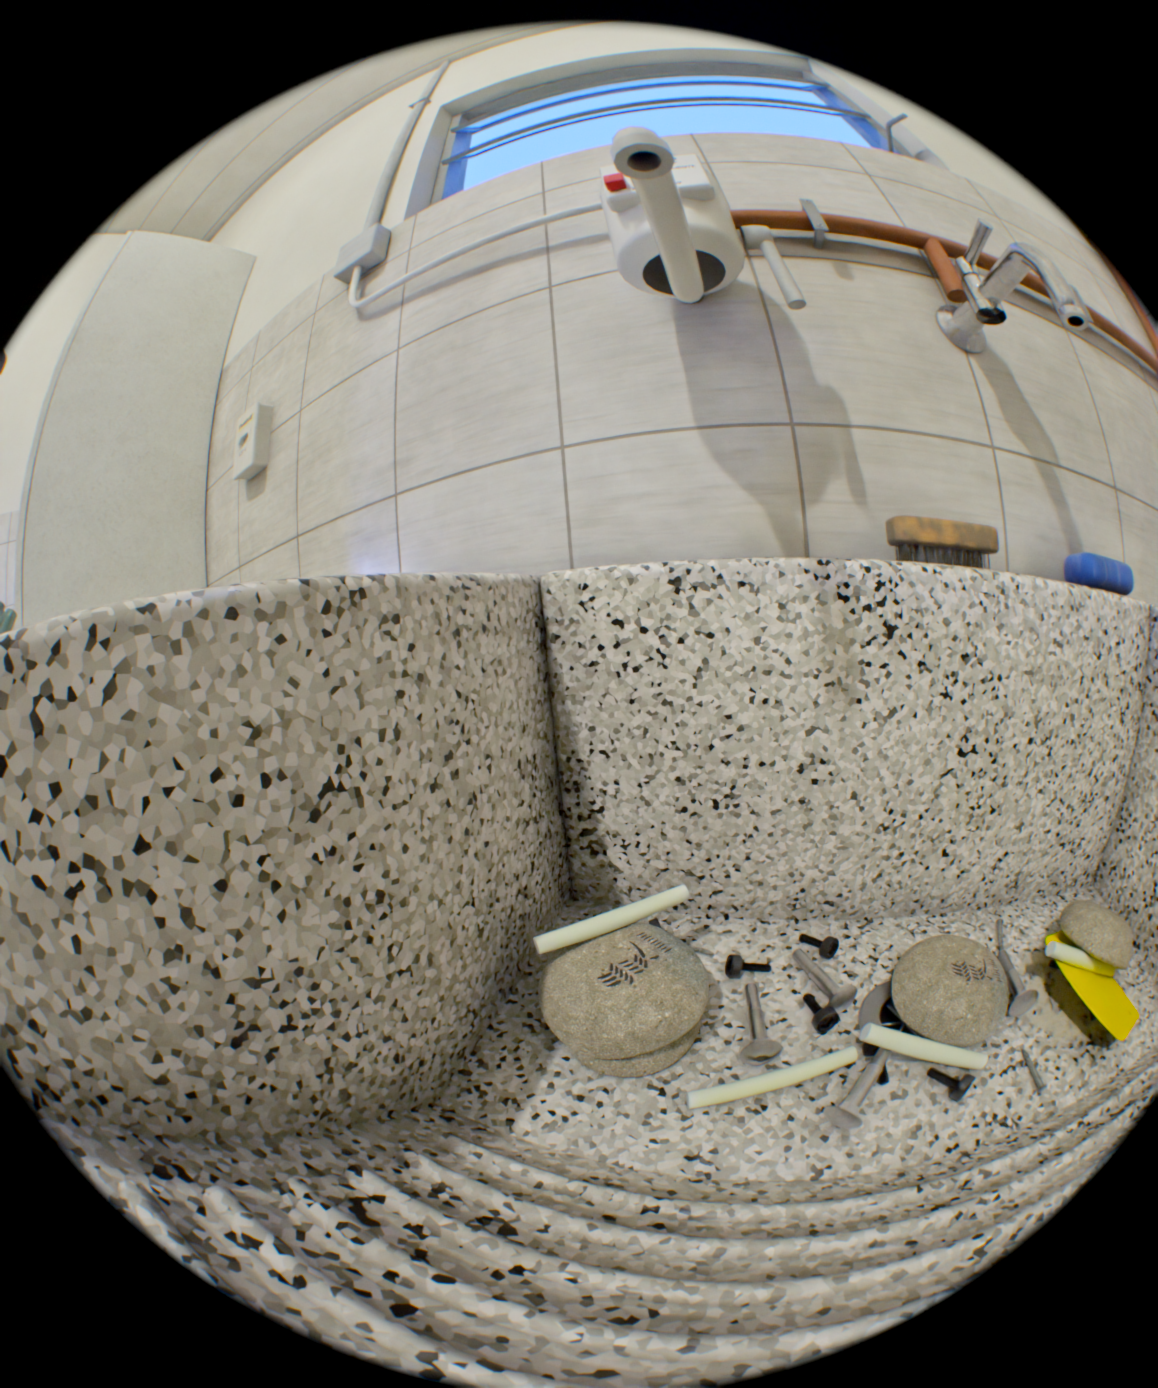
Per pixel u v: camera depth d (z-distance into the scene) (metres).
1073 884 0.191
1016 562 0.230
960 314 0.153
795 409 0.270
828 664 0.245
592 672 0.298
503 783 0.257
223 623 0.095
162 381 0.348
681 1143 0.138
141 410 0.334
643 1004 0.184
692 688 0.279
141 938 0.059
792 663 0.253
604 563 0.360
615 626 0.285
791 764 0.269
